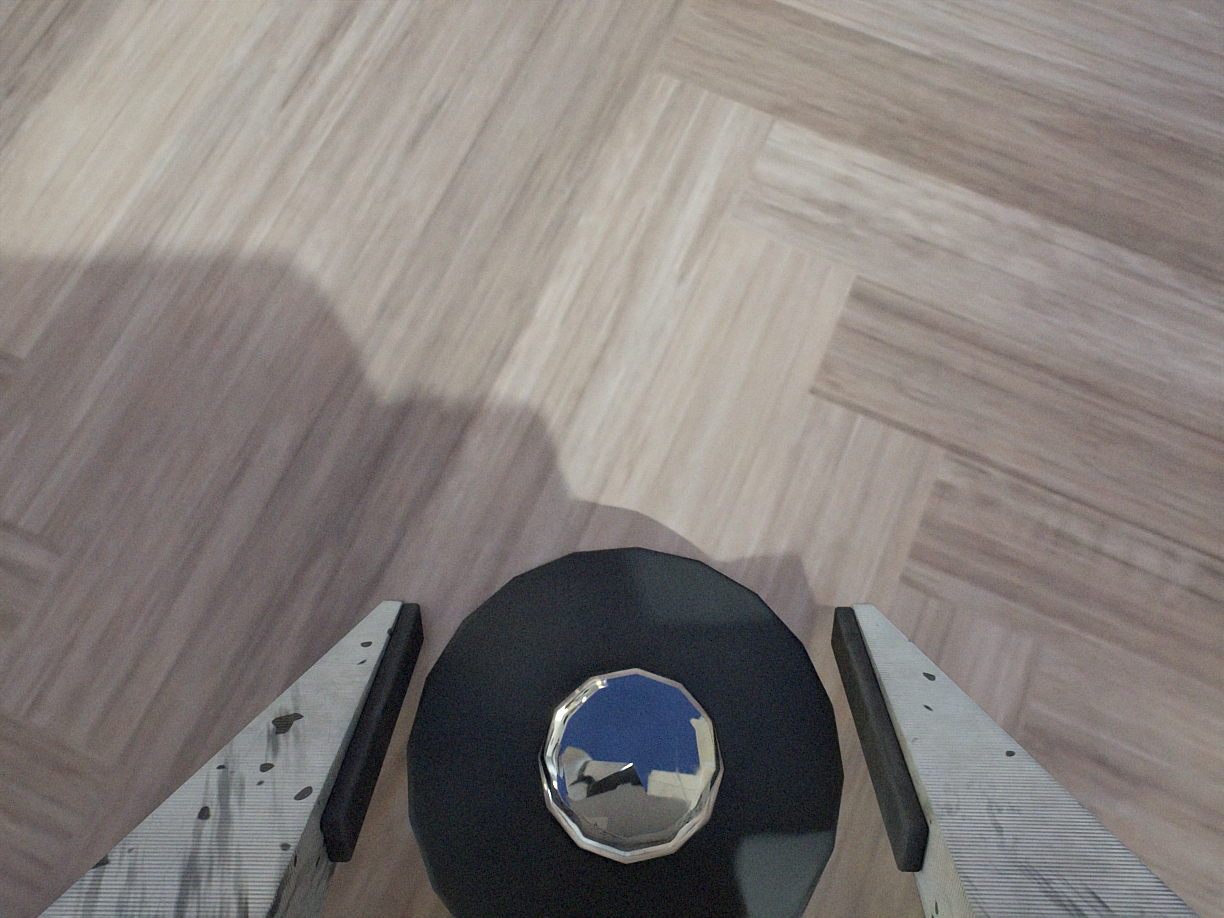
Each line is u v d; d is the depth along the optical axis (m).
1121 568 0.120
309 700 0.092
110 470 0.121
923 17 0.144
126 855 0.074
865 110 0.139
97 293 0.128
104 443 0.122
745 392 0.126
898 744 0.088
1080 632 0.117
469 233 0.132
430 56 0.140
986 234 0.133
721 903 0.097
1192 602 0.118
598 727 0.085
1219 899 0.109
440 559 0.118
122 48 0.140
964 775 0.082
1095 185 0.136
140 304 0.128
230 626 0.116
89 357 0.126
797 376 0.126
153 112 0.137
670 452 0.123
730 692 0.103
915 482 0.122
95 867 0.073
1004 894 0.070
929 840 0.079
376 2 0.143
